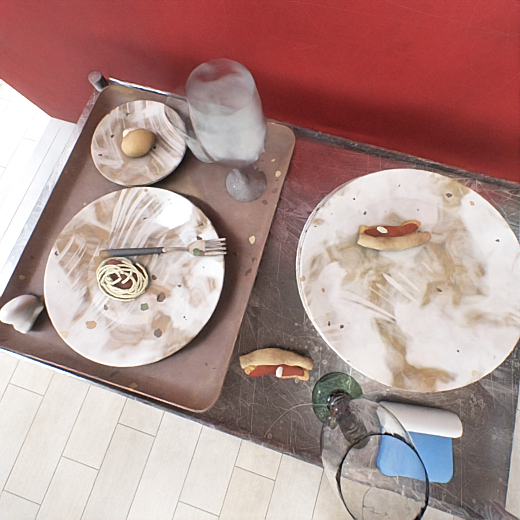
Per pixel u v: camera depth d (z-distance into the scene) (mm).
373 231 343
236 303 355
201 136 408
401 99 395
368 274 338
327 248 344
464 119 396
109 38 454
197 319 333
